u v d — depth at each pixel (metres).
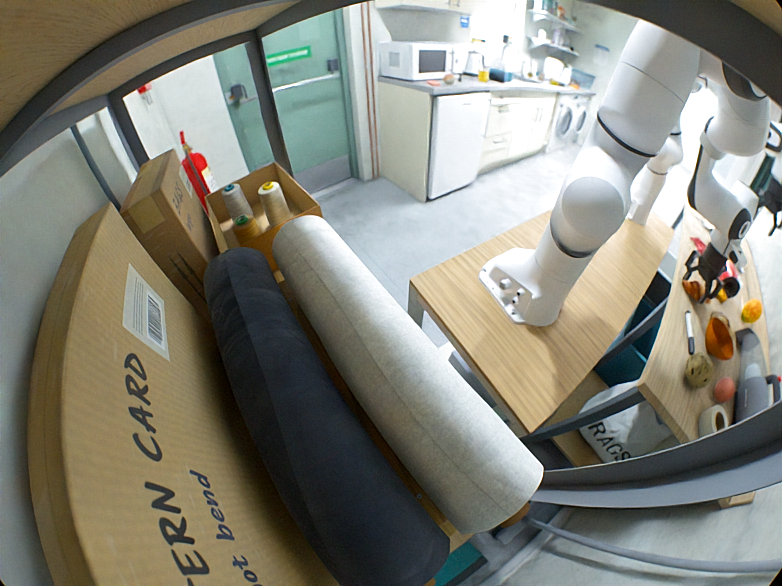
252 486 0.209
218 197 0.618
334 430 0.217
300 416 0.215
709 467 0.071
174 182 0.388
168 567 0.056
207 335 0.350
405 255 1.723
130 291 0.183
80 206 0.224
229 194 0.566
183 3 0.087
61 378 0.067
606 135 0.276
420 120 1.571
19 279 0.089
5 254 0.070
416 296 0.657
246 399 0.230
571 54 2.227
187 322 0.298
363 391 0.257
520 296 0.543
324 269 0.323
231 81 1.192
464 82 1.501
